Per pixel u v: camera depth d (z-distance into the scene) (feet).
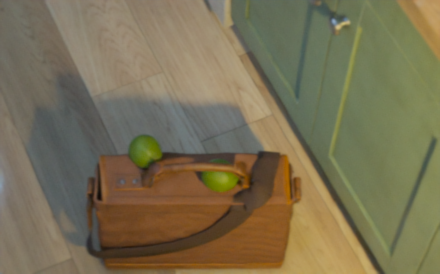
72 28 8.354
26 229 7.345
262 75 8.154
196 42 8.314
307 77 6.752
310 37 6.450
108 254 6.824
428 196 5.645
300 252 7.313
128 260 7.043
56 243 7.292
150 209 6.432
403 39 5.254
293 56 6.936
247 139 7.820
